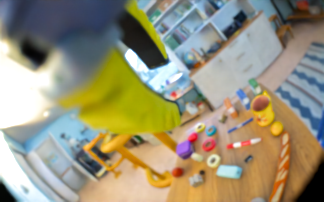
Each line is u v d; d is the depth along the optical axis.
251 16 1.107
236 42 1.272
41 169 1.192
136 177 1.501
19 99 0.864
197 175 0.305
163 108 0.052
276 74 0.962
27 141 1.463
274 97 0.304
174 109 0.070
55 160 2.457
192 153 0.456
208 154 0.398
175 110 0.072
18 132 1.000
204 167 0.348
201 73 1.568
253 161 0.203
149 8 1.639
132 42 0.076
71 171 2.257
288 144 0.119
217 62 1.455
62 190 1.209
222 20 1.571
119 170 2.022
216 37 1.701
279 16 1.081
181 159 0.492
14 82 0.667
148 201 0.852
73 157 2.470
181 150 0.484
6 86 0.529
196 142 0.532
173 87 2.255
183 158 0.472
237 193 0.147
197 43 1.838
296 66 0.640
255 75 1.293
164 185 0.690
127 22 0.057
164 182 0.715
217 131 0.480
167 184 0.684
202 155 0.419
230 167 0.239
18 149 0.759
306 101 0.349
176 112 0.072
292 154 0.090
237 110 0.474
